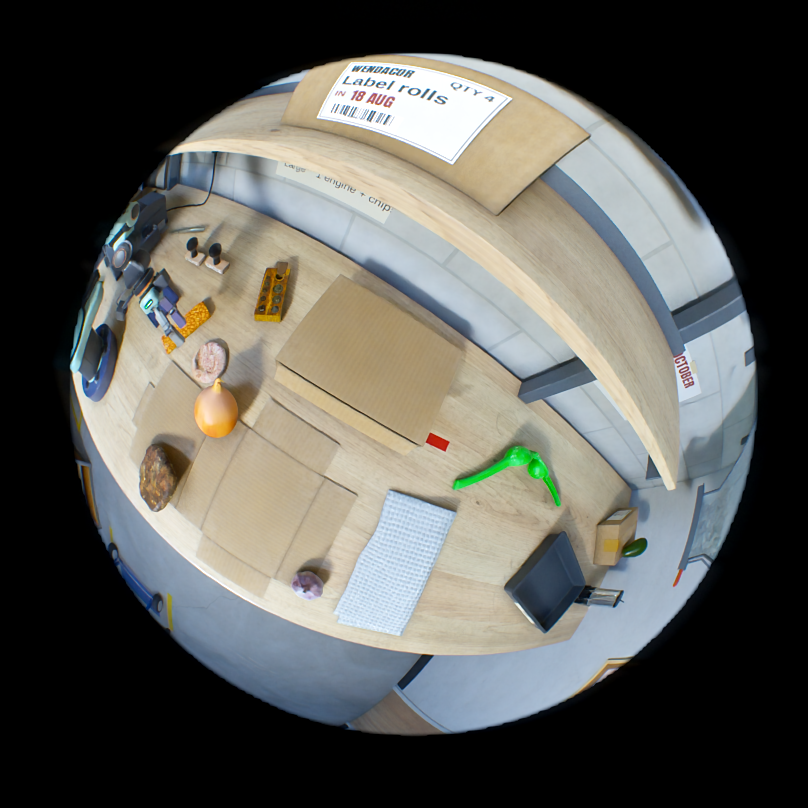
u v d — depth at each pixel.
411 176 0.122
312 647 0.932
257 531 0.372
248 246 0.475
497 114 0.072
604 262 0.214
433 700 0.683
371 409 0.414
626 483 0.862
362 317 0.443
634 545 0.571
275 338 0.467
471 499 0.544
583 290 0.162
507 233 0.139
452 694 0.677
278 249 0.504
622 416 0.590
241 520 0.365
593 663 0.341
